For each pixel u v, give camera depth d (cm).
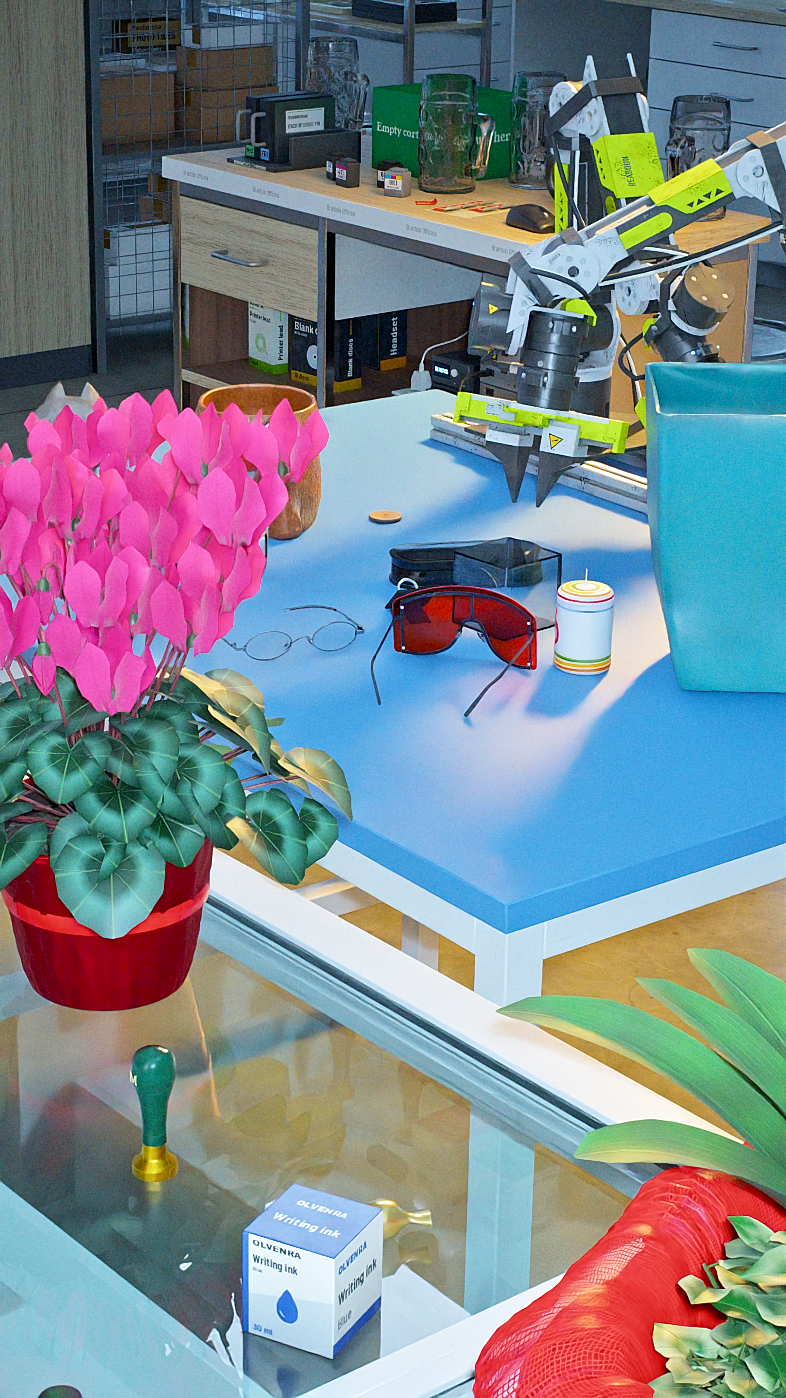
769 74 839.1
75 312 727.7
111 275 735.5
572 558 288.7
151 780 166.5
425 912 216.0
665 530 241.2
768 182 266.0
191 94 744.5
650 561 288.2
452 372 458.5
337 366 501.6
